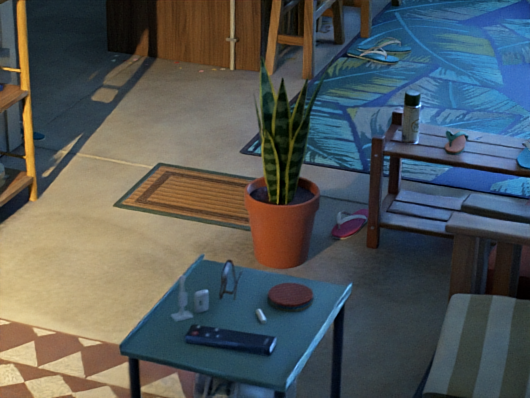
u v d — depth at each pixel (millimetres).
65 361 3487
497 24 6418
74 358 3503
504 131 5092
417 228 4078
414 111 4021
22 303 3786
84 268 4003
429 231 4063
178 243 4175
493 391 2552
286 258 4003
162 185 4579
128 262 4047
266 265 4032
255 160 4810
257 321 2479
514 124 5163
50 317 3715
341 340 2640
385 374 3461
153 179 4624
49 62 5814
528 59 5921
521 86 5580
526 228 2992
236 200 4471
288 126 3885
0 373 3417
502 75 5709
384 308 3798
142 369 3461
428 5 6704
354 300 3842
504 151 4019
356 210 4421
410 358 3538
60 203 4439
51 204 4430
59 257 4067
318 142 4966
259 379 2287
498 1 6802
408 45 6080
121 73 5684
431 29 6319
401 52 5969
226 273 2594
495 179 4659
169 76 5653
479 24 6412
